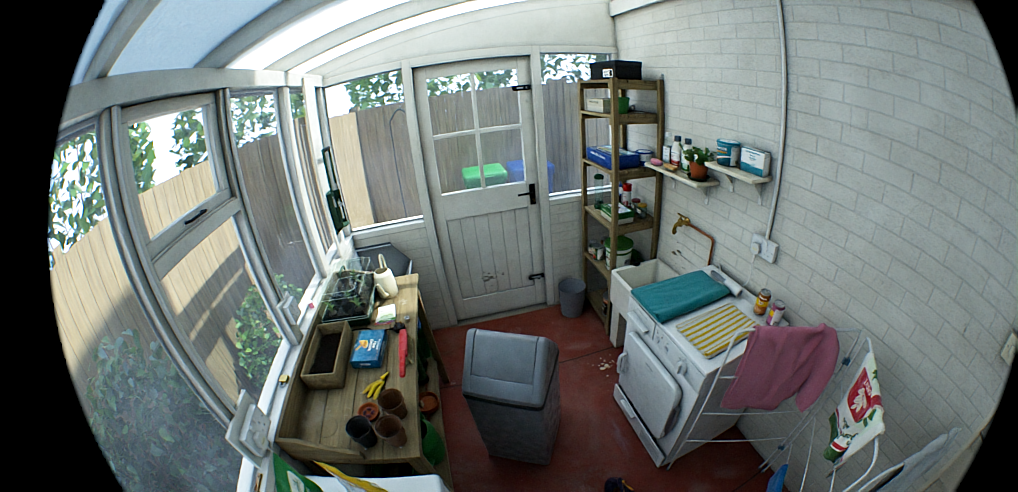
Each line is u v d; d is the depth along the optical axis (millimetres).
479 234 2415
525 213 2455
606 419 1702
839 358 820
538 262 2638
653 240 2160
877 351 631
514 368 1227
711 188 1562
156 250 353
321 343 1144
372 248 2064
